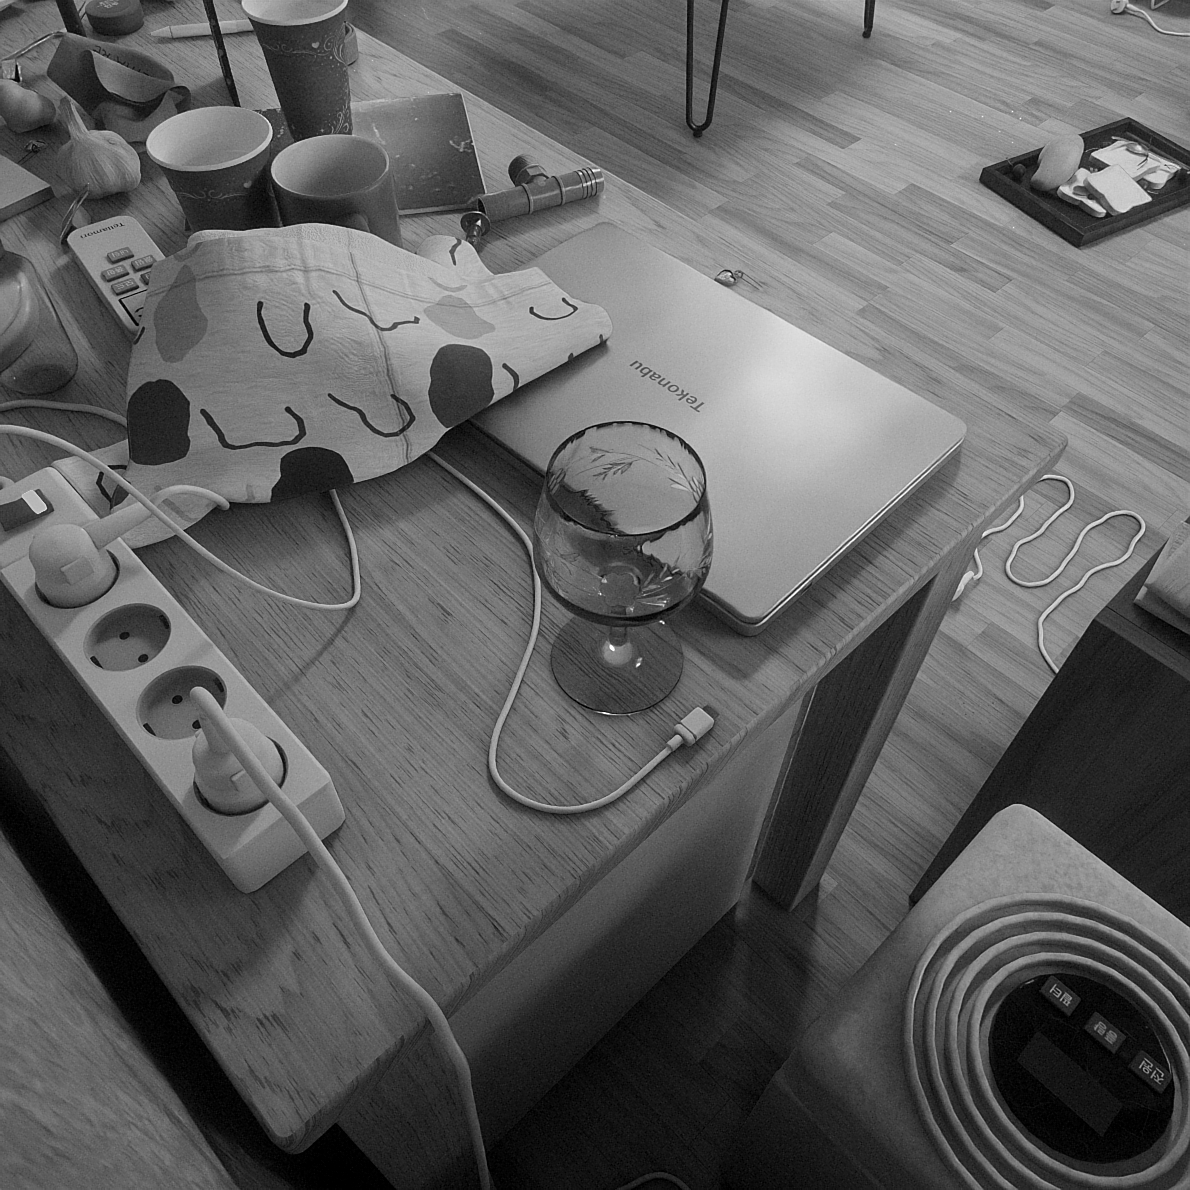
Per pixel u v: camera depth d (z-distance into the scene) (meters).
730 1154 0.953
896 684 0.842
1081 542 1.580
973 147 2.297
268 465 0.597
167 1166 0.320
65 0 0.915
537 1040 0.918
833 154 2.270
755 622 0.550
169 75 0.882
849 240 2.068
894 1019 0.673
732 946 1.190
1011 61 2.554
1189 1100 0.638
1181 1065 0.652
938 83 2.478
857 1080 0.651
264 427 0.618
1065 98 2.442
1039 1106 0.632
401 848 0.484
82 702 0.530
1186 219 2.132
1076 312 1.934
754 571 0.567
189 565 0.587
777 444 0.629
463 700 0.534
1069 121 2.375
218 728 0.387
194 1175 0.349
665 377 0.666
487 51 2.545
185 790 0.457
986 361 1.842
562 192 0.802
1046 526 1.593
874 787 1.318
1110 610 0.792
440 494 0.624
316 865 0.478
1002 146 2.302
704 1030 1.133
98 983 0.443
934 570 0.607
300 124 0.831
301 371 0.605
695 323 0.700
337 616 0.566
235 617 0.565
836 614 0.572
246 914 0.463
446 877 0.475
